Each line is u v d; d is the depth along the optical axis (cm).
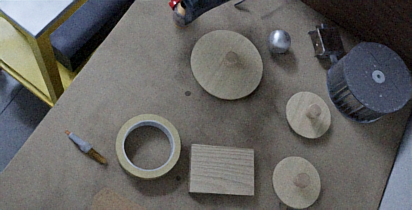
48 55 81.8
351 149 71.9
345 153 71.4
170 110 66.4
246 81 69.9
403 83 71.2
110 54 67.0
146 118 62.6
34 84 116.4
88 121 62.7
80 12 115.8
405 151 72.6
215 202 63.3
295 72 74.3
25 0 73.3
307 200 65.6
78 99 63.4
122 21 69.4
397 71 71.8
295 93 72.9
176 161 61.5
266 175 66.7
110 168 61.2
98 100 64.1
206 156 63.4
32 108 135.6
